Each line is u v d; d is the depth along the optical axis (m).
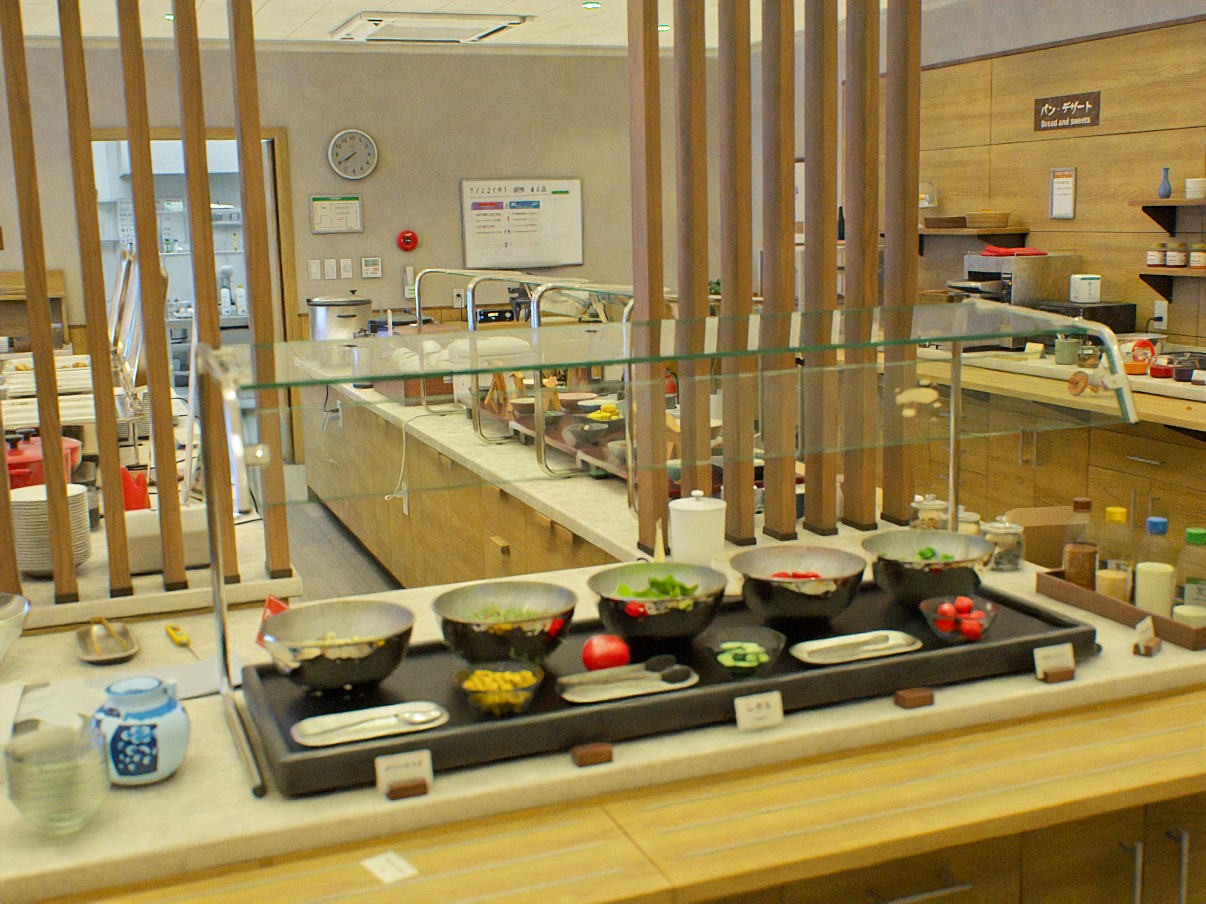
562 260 9.181
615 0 7.107
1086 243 6.357
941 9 7.226
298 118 8.443
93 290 2.485
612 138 9.189
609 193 9.241
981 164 7.027
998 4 6.792
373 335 6.031
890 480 3.219
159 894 1.646
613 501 3.553
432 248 8.866
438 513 4.789
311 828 1.723
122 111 8.079
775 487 3.088
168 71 8.135
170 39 8.104
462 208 8.881
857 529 3.169
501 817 1.815
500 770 1.859
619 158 9.228
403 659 2.054
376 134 8.627
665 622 2.137
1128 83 6.022
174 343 12.520
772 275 3.014
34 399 4.246
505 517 4.023
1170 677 2.201
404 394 5.402
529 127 8.973
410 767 1.791
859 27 2.984
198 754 1.943
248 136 2.540
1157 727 2.079
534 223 9.072
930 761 1.975
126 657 2.364
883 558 2.348
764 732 1.968
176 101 8.177
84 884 1.632
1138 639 2.335
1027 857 2.151
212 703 2.147
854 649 2.118
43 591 2.639
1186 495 5.076
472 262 8.962
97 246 2.476
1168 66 5.798
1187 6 5.674
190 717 2.089
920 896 2.031
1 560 2.499
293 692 2.054
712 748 1.919
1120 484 5.394
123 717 1.811
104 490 2.544
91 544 2.803
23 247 2.432
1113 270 6.209
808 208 3.050
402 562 5.417
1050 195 6.541
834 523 3.124
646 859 1.701
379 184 8.681
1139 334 5.904
